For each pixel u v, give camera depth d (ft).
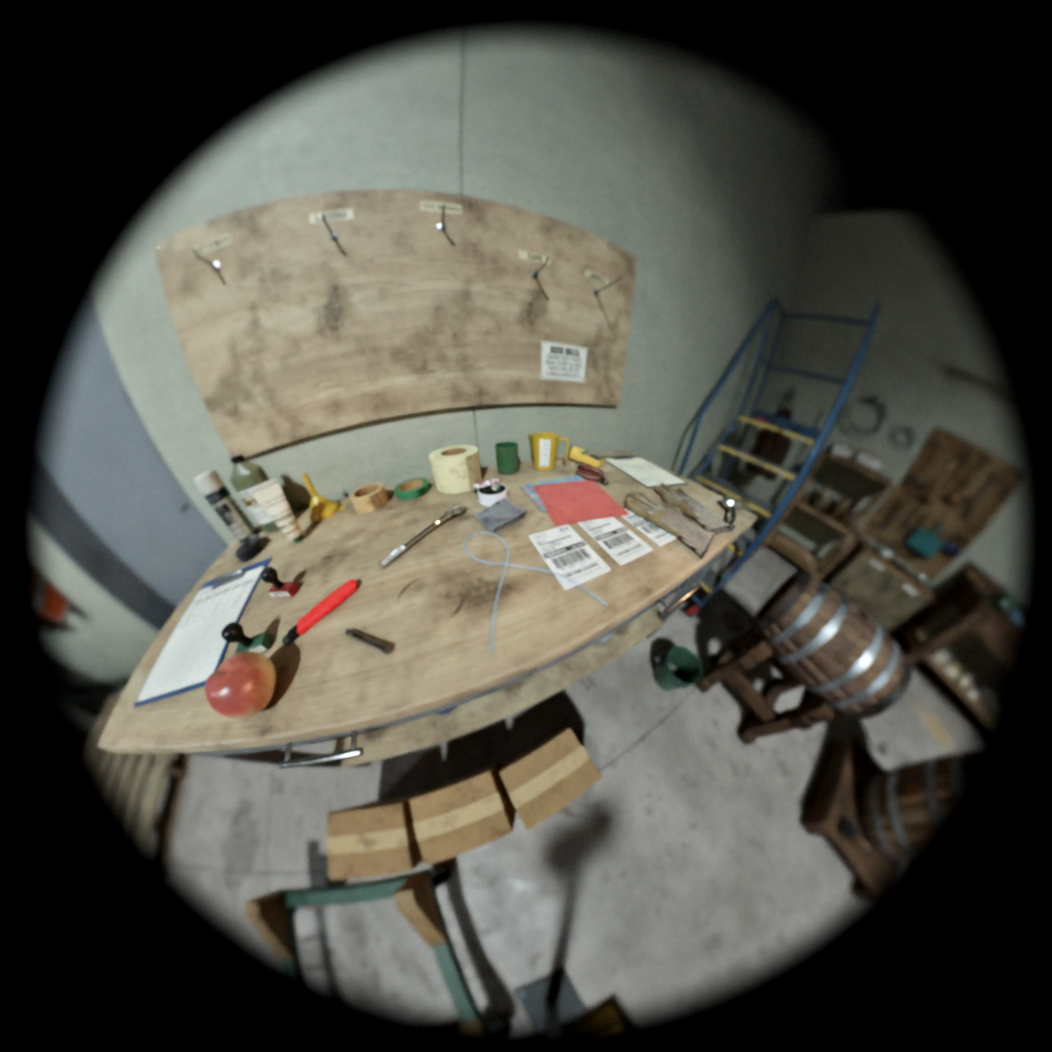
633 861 1.071
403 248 0.942
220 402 0.854
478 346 1.705
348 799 1.393
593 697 2.798
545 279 1.495
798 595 1.590
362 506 1.587
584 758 1.557
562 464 2.566
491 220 1.007
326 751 1.774
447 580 1.091
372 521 1.533
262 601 0.827
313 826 0.988
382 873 0.613
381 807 1.052
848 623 1.087
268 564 1.067
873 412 2.217
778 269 2.008
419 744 1.754
